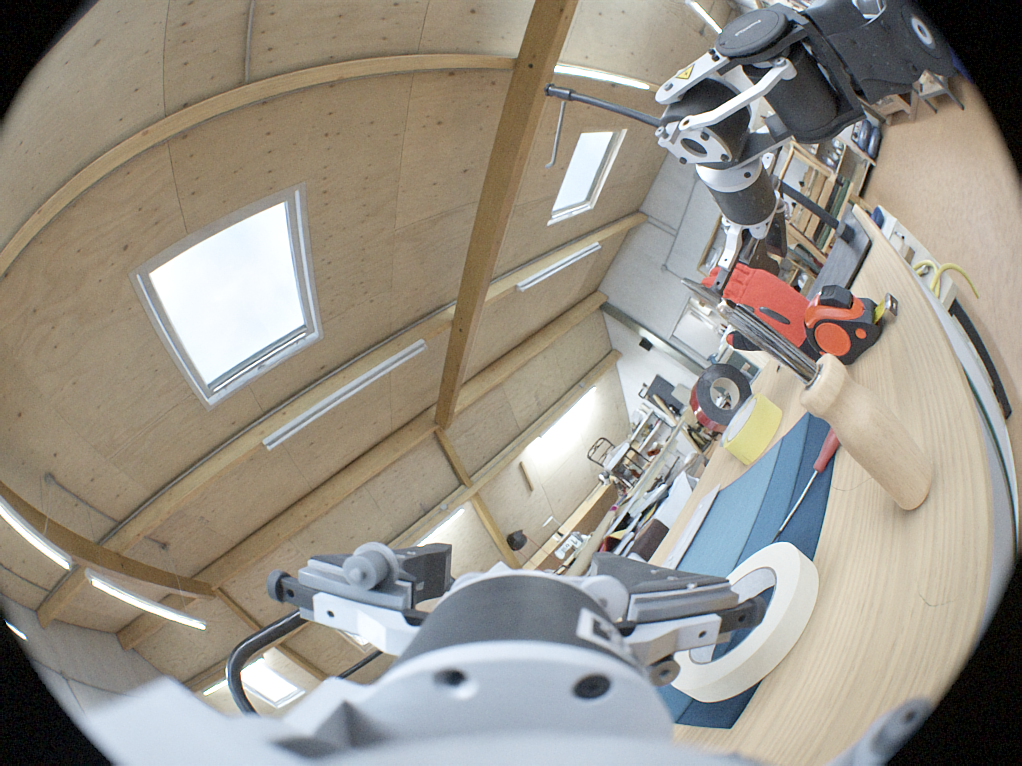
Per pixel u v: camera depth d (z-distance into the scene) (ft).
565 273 17.040
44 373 2.202
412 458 15.859
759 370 8.613
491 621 0.191
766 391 2.083
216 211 4.067
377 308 8.991
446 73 5.214
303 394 8.690
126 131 1.917
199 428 6.402
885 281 0.759
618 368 25.209
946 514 0.166
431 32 4.260
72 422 3.082
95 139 1.515
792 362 0.415
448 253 9.583
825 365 0.380
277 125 3.877
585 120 9.164
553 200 11.441
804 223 7.135
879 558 0.298
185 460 6.458
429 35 4.293
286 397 8.411
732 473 1.725
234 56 2.475
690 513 2.009
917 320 0.473
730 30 0.404
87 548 3.240
